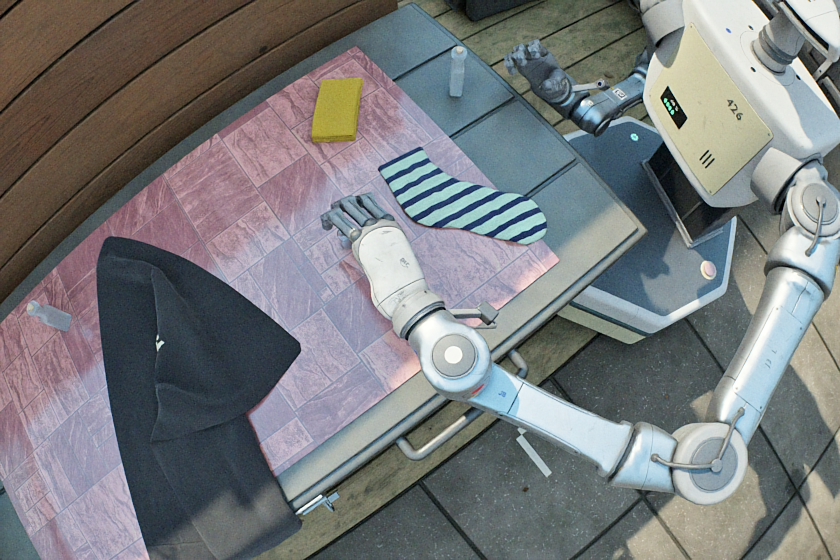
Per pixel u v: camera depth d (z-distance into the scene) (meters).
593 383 1.347
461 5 1.610
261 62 0.914
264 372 0.725
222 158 0.812
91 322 0.745
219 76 0.870
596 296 1.143
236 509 0.673
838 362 1.344
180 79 0.807
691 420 1.316
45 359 0.730
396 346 0.736
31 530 0.655
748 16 0.589
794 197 0.564
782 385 1.332
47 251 0.882
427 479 1.292
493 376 0.627
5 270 0.814
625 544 1.236
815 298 0.530
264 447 0.701
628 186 1.205
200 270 0.763
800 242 0.548
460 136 0.818
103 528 0.664
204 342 0.717
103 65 0.653
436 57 0.867
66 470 0.685
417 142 0.814
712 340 1.371
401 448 0.721
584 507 1.266
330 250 0.770
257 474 0.680
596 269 0.770
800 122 0.539
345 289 0.756
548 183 0.804
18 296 0.760
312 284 0.758
